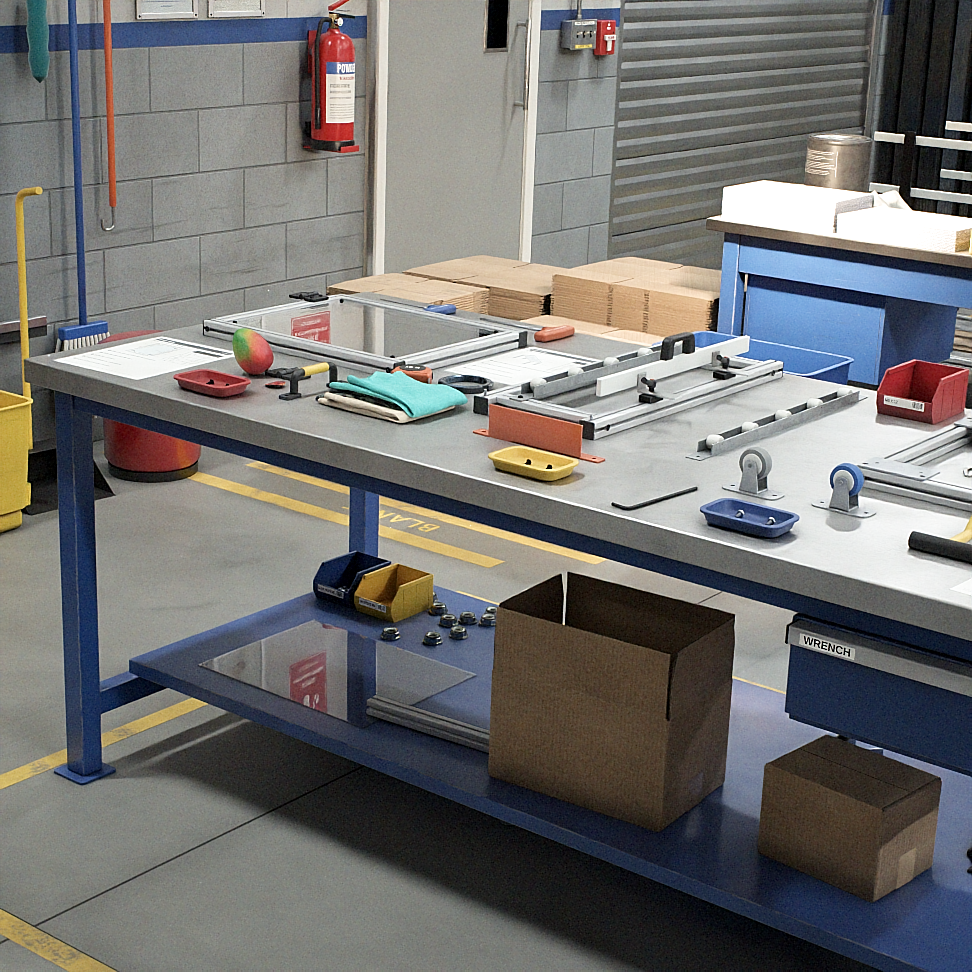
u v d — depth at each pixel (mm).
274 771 3719
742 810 3144
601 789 3102
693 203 8546
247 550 4985
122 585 4698
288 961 3053
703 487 2796
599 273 5643
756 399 3322
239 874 3320
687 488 2788
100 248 5782
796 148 9185
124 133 5761
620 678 3029
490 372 3446
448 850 3431
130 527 5134
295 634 3834
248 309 6351
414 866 3370
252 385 3294
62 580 3560
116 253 5837
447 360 3482
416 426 3070
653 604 3232
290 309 3802
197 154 6018
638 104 8032
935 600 2369
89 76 5609
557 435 2935
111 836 3439
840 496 2695
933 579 2436
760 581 2527
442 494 2853
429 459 2888
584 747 3102
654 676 2990
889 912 2837
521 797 3162
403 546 5060
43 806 3543
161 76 5830
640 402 3152
